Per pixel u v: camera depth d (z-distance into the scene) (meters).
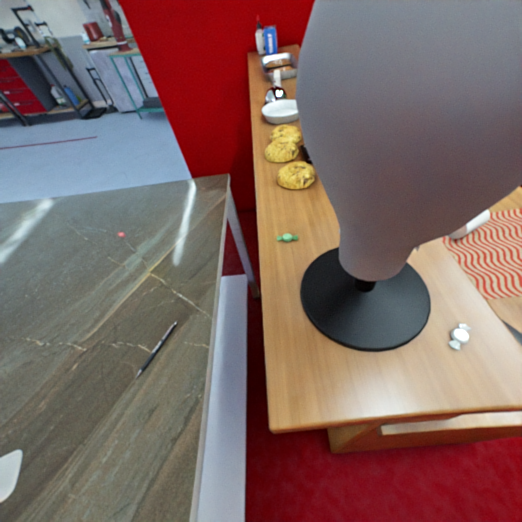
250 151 1.881
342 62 0.116
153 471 0.426
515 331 0.428
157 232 0.835
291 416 0.261
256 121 0.775
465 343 0.287
